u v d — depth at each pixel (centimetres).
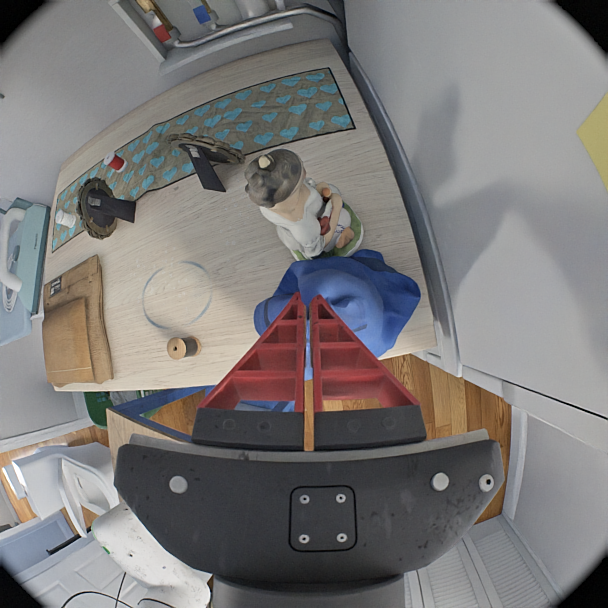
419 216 33.2
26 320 47.1
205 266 36.2
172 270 37.2
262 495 6.3
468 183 18.0
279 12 25.3
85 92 31.8
